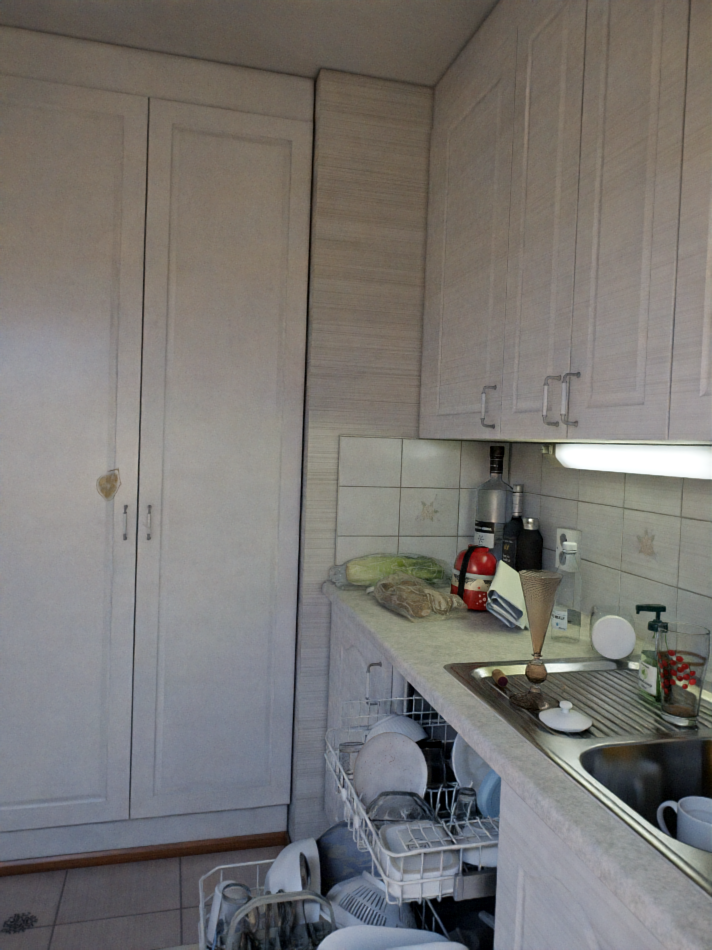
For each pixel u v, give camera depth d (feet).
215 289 7.121
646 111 3.960
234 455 7.235
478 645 5.202
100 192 6.808
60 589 6.859
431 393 7.129
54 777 6.914
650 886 2.381
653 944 2.417
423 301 7.483
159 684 7.148
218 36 6.624
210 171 7.062
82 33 6.657
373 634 5.459
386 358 7.404
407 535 7.516
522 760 3.308
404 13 6.165
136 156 6.878
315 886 4.587
